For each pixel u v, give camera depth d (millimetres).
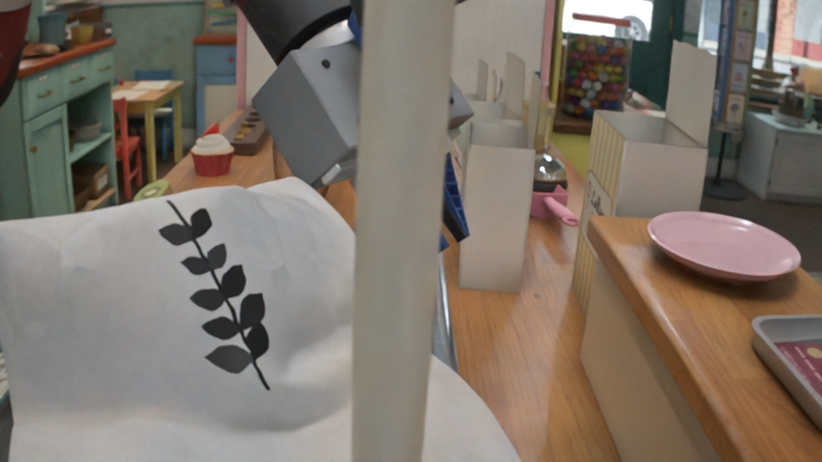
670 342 395
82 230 302
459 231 484
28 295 294
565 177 1096
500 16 1506
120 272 306
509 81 889
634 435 465
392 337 183
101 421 317
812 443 291
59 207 2818
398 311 181
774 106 4673
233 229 330
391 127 164
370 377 190
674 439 395
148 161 3828
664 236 516
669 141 693
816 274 3195
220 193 331
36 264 294
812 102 4435
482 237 733
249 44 1519
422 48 158
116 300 305
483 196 717
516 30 1518
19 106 2390
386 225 173
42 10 3167
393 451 198
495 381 588
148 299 310
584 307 705
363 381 192
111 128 3423
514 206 719
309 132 433
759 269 483
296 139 442
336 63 445
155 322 312
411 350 186
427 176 170
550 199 954
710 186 4461
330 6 458
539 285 771
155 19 4357
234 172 1100
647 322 435
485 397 565
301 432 328
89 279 300
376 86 163
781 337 385
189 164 1133
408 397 192
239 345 315
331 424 330
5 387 400
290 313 341
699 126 605
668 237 519
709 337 392
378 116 165
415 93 161
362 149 171
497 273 745
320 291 362
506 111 910
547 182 1087
